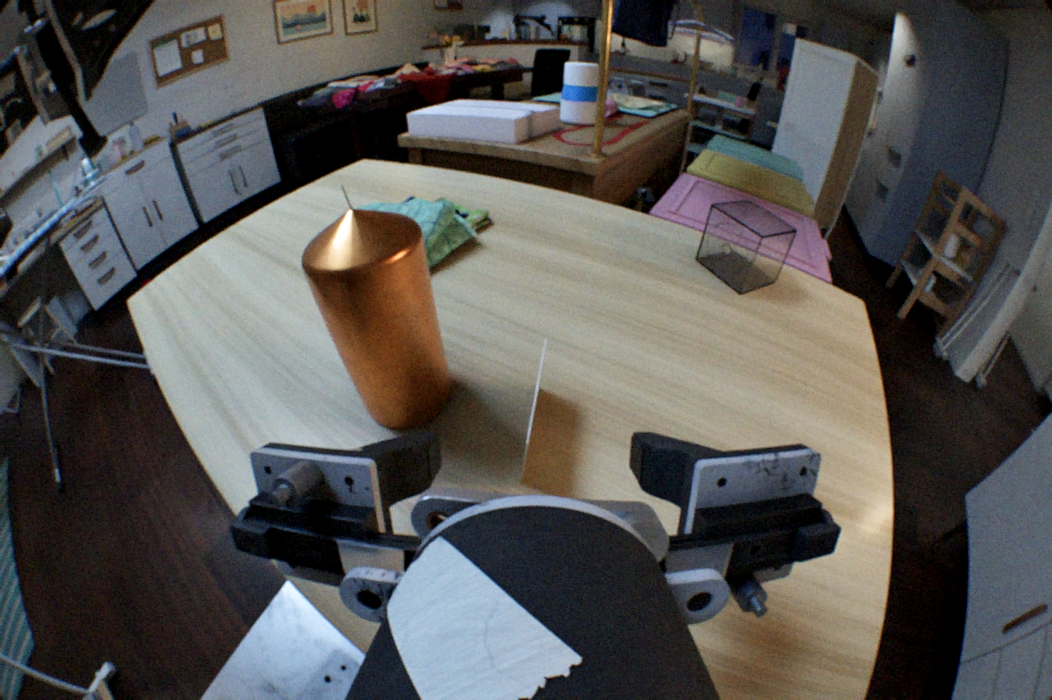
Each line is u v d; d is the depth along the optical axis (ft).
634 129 2.549
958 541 2.168
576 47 9.117
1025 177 1.782
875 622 0.459
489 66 8.349
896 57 4.181
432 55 11.415
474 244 1.441
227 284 1.312
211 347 1.041
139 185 4.990
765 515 0.275
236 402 0.886
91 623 1.419
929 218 4.688
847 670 0.405
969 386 3.845
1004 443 2.880
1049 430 0.986
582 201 1.755
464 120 2.114
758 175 3.103
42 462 2.496
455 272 1.303
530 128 2.142
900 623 1.826
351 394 0.921
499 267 1.324
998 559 1.162
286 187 9.005
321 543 0.280
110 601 1.730
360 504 0.309
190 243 7.012
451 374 0.974
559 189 2.153
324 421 0.860
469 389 0.940
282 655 0.994
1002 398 3.557
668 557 0.264
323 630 1.104
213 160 6.510
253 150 7.369
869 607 0.489
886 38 5.685
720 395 0.926
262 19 6.024
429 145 2.322
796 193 2.867
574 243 1.452
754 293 1.257
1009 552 1.049
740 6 10.281
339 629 0.532
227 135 6.508
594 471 0.785
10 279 1.330
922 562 2.181
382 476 0.331
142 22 3.095
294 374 0.965
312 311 1.162
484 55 10.616
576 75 2.234
